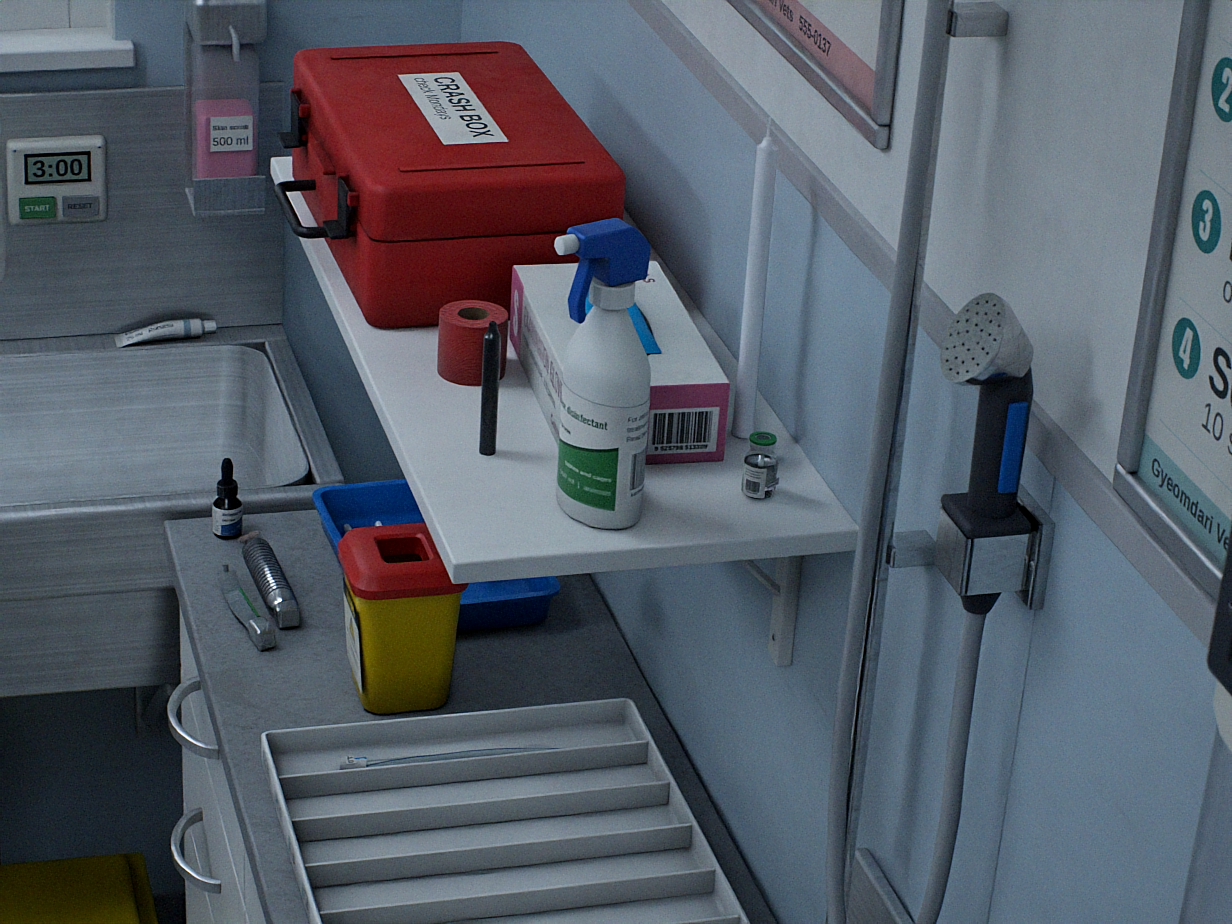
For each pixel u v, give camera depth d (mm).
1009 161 1682
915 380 1845
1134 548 1532
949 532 1662
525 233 2224
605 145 2555
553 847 2245
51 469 3145
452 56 2477
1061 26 1595
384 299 2214
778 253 2100
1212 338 1433
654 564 1929
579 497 1936
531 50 2803
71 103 3012
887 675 1932
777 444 2080
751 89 2150
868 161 1915
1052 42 1609
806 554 1961
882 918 1932
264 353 3157
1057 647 1649
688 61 2278
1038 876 1696
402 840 2268
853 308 1950
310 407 3004
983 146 1719
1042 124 1631
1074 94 1585
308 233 2301
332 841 2260
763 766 2219
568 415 1924
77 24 3044
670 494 1996
